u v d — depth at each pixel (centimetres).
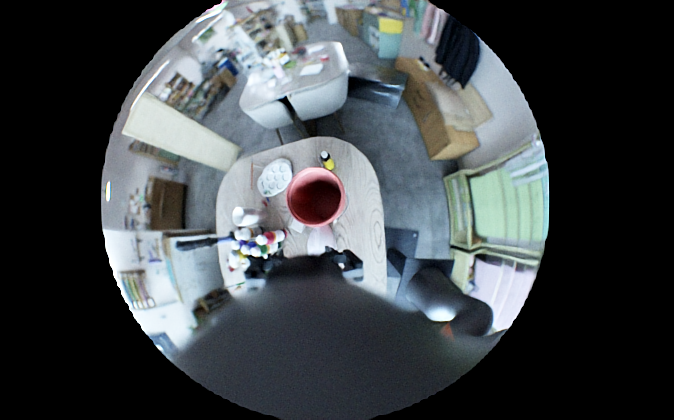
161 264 73.4
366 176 50.2
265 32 100.0
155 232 76.3
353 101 138.5
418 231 104.0
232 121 194.4
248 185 63.8
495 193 48.4
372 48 147.2
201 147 104.6
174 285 71.0
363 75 102.5
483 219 61.4
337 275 7.2
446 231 97.0
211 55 207.3
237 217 45.3
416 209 108.3
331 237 45.8
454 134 70.1
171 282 74.6
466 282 60.2
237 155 172.0
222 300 144.0
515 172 25.2
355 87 120.4
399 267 75.0
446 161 104.3
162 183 146.2
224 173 174.8
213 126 216.9
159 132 49.6
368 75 101.2
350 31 157.2
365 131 129.8
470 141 65.2
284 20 126.2
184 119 71.6
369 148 126.4
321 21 244.7
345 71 65.4
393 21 56.0
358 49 155.2
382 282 43.2
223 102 229.3
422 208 106.8
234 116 196.1
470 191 86.3
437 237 99.0
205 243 40.6
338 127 137.7
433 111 81.1
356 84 115.7
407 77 92.4
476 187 68.8
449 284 33.5
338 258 17.1
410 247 103.9
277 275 6.6
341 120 138.2
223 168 143.6
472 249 70.3
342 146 54.2
